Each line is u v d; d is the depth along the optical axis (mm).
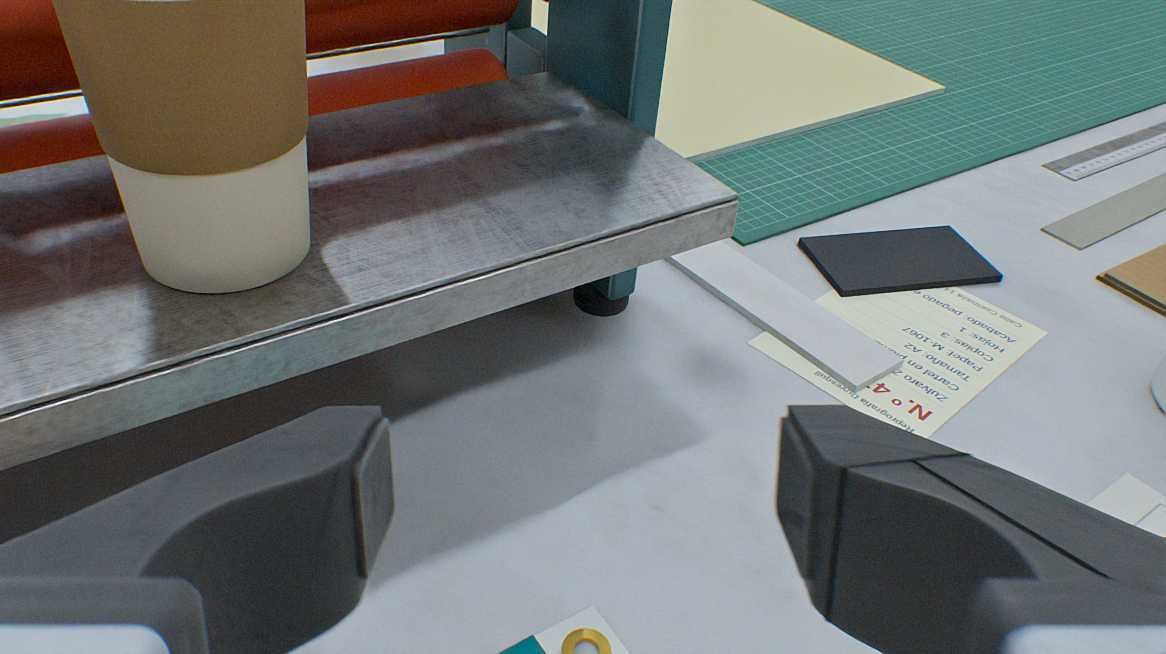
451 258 341
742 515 415
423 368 481
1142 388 507
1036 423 478
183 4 251
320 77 462
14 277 315
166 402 292
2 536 380
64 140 397
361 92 459
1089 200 680
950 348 524
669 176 403
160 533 96
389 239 349
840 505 113
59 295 308
